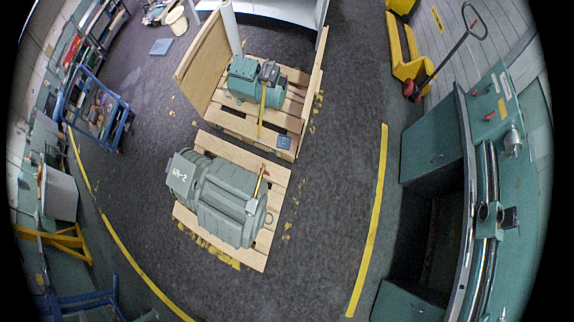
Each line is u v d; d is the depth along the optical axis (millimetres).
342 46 1565
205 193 792
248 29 1634
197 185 754
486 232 250
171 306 950
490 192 293
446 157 648
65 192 790
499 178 262
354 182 1218
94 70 1647
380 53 1565
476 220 346
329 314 967
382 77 1474
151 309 911
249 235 746
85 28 1432
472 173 437
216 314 967
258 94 1054
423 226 1088
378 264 1045
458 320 234
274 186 1101
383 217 1139
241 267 1075
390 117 1358
